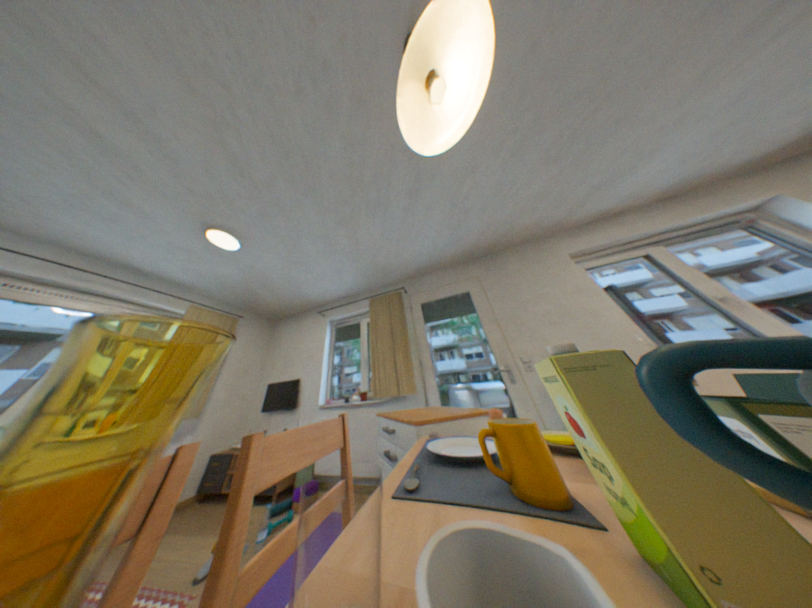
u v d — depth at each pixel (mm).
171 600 1170
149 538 324
